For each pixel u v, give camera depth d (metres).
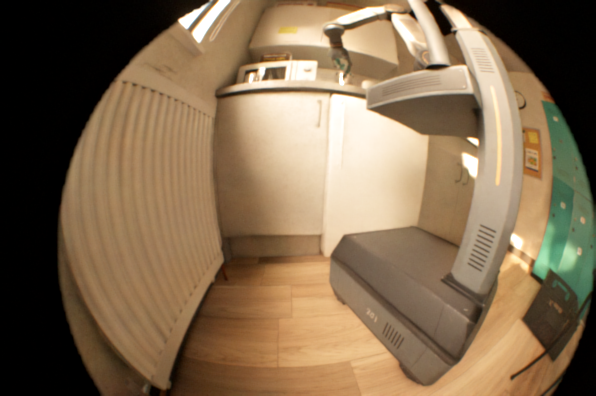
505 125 0.124
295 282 0.740
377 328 0.423
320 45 0.537
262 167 0.676
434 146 0.748
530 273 0.730
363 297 0.466
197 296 0.382
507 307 0.503
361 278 0.481
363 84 0.589
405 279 0.367
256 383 0.317
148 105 0.095
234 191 0.693
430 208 0.918
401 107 0.307
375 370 0.377
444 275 0.353
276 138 0.630
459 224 1.024
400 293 0.364
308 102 0.577
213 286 0.647
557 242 0.367
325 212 0.793
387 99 0.296
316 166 0.720
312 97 0.567
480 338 0.401
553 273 0.346
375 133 0.653
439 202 0.912
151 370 0.122
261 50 0.512
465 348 0.217
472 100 0.144
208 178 0.450
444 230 1.015
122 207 0.122
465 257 0.289
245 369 0.348
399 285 0.373
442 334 0.255
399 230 0.669
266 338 0.460
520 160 0.132
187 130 0.266
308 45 0.531
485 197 0.225
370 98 0.340
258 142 0.622
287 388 0.320
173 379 0.227
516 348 0.275
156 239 0.226
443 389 0.276
